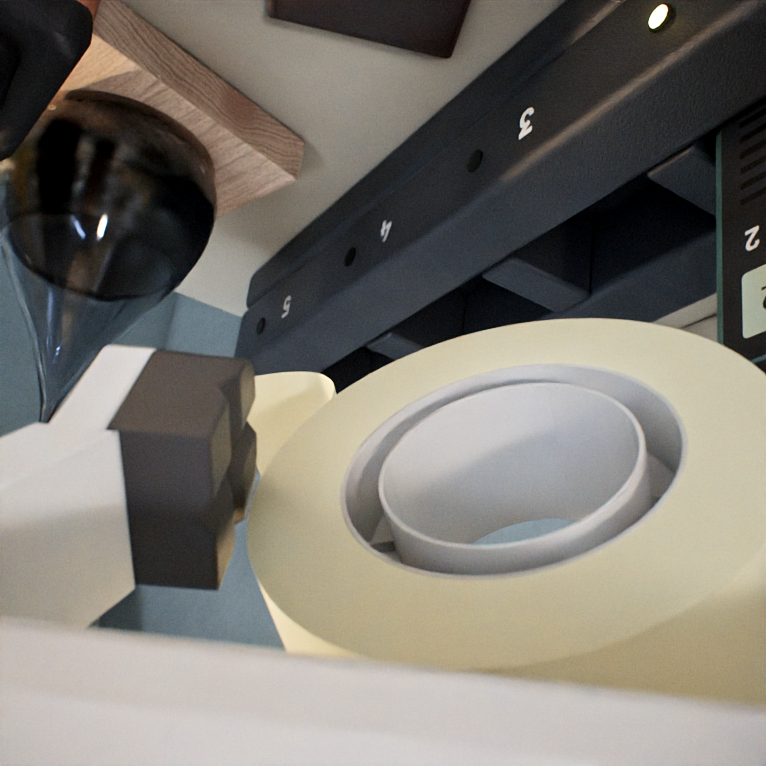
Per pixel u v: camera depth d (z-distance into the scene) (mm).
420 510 113
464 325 445
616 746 51
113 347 100
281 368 465
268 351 451
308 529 100
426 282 377
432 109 376
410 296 388
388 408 115
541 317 396
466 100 354
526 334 121
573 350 115
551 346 117
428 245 354
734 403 99
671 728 52
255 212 455
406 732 51
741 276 260
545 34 320
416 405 115
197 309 1325
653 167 302
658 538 86
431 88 366
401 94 371
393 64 357
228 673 54
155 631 1064
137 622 1124
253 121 382
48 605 88
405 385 118
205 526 93
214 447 90
